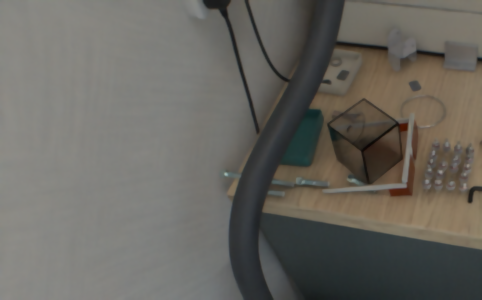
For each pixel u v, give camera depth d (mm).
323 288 1005
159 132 578
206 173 697
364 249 807
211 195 720
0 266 408
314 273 944
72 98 444
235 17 687
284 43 857
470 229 666
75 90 445
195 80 628
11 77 397
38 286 443
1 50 391
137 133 540
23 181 413
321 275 946
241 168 731
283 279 1044
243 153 790
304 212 702
